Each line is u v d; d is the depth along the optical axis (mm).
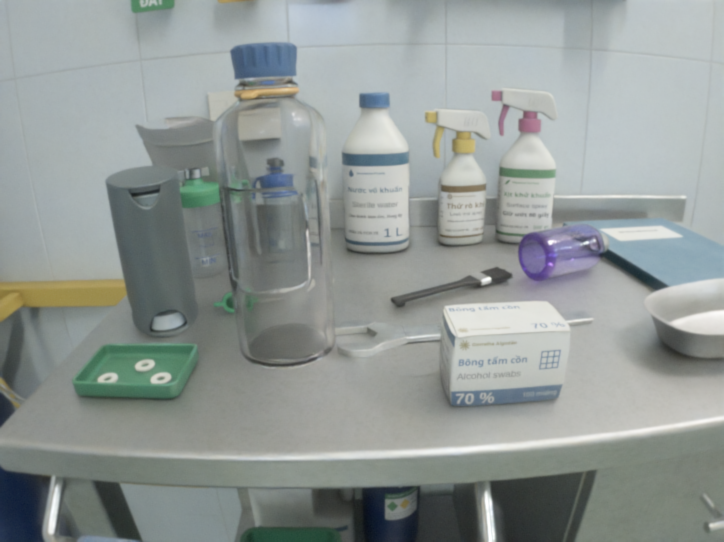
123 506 431
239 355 458
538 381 368
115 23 723
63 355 946
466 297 565
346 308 548
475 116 681
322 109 781
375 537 884
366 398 391
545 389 371
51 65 742
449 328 368
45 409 373
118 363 439
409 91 771
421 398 388
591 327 484
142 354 450
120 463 334
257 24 731
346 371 429
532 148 687
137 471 336
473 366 361
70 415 367
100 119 779
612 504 396
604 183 826
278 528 731
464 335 352
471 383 367
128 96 767
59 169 808
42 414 366
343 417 369
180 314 503
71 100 765
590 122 787
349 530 847
